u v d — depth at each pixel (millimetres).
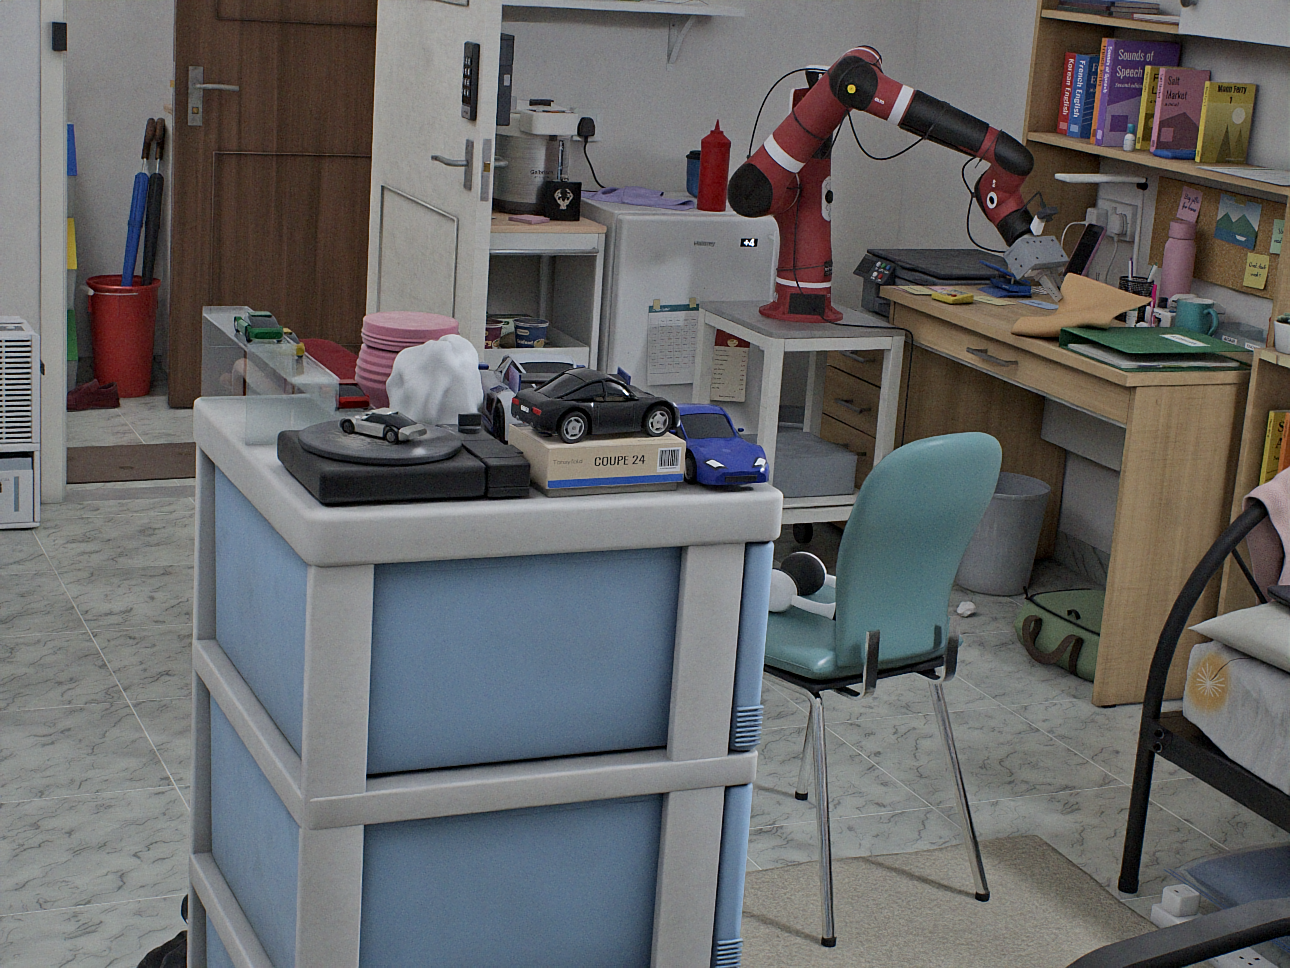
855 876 3805
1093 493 5692
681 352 5800
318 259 6884
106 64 6885
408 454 1694
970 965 3513
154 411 6786
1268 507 3716
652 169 6172
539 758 1823
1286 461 4599
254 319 1849
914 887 3784
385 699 1739
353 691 1703
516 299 6108
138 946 3393
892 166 6479
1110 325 5111
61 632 4765
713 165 5787
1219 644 3663
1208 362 4678
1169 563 4716
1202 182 5215
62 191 5527
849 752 4395
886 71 6389
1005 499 5408
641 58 6073
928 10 6334
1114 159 5526
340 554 1664
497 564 1743
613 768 1815
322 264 6893
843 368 5841
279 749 1803
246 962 1904
